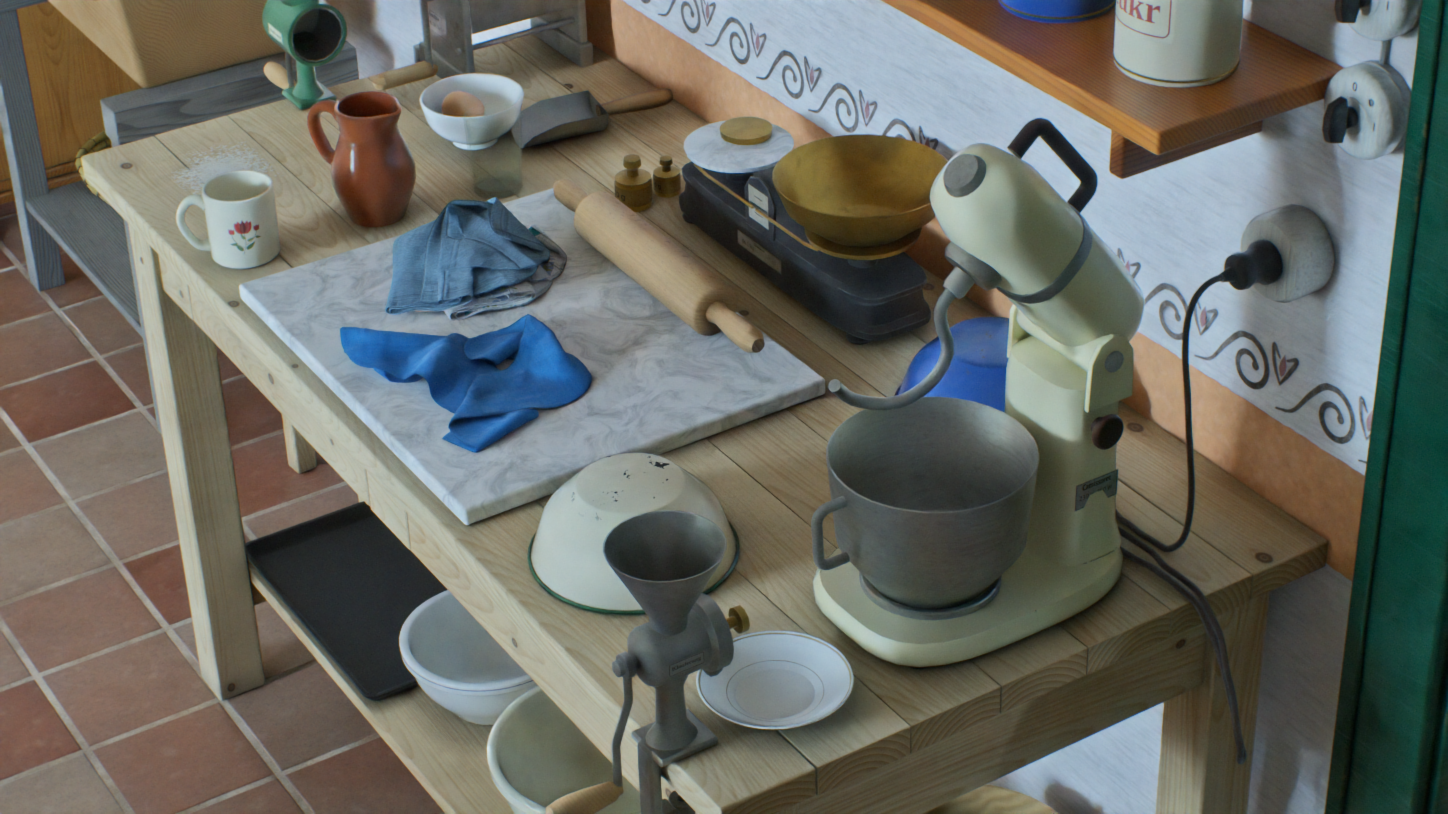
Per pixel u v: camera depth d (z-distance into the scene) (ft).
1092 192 7.628
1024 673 7.758
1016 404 7.980
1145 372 8.872
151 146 10.879
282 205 10.403
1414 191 7.370
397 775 11.553
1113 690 8.272
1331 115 7.395
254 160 10.746
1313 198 7.885
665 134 10.855
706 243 10.050
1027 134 7.397
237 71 13.242
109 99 12.999
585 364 9.185
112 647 12.402
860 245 9.221
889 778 7.858
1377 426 7.804
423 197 10.431
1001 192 7.294
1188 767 8.740
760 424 8.951
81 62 15.566
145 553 13.050
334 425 9.095
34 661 12.319
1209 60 7.460
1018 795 9.945
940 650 7.731
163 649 12.372
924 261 9.853
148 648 12.382
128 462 13.748
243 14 13.127
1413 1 7.191
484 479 8.586
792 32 10.175
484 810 10.370
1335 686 8.509
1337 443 8.133
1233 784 8.791
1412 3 7.192
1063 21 7.884
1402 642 8.037
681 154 10.695
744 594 8.126
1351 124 7.437
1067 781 10.111
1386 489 7.885
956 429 8.064
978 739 8.009
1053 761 10.154
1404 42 7.362
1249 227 7.952
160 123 13.031
